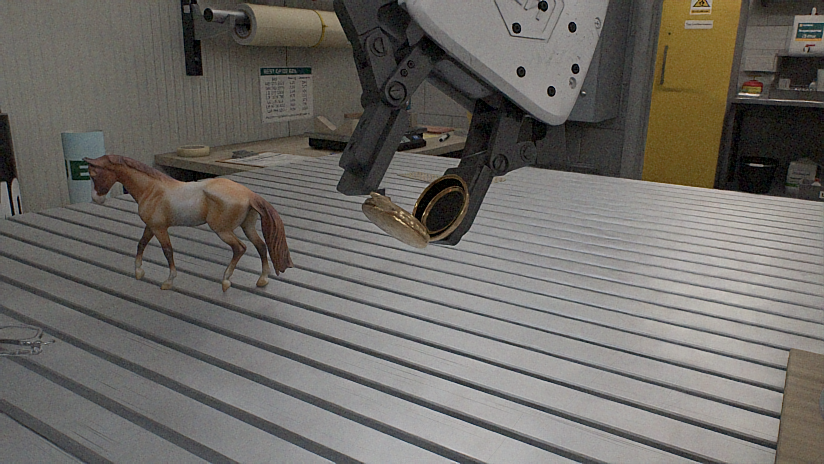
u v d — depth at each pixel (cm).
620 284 76.5
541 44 29.0
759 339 62.3
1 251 84.0
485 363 56.3
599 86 224.7
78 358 55.7
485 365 56.0
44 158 174.0
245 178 133.8
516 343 60.7
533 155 31.3
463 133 260.0
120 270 78.0
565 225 102.4
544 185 133.1
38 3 166.1
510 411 48.9
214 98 218.5
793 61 500.1
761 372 55.8
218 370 54.1
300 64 250.7
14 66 163.8
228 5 216.9
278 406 48.9
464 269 80.6
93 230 94.0
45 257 81.7
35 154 171.8
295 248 87.6
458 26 26.9
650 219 107.3
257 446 43.9
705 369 56.3
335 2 27.5
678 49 496.9
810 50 472.5
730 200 122.9
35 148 171.6
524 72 28.6
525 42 28.6
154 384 51.7
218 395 50.2
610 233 98.3
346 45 240.1
